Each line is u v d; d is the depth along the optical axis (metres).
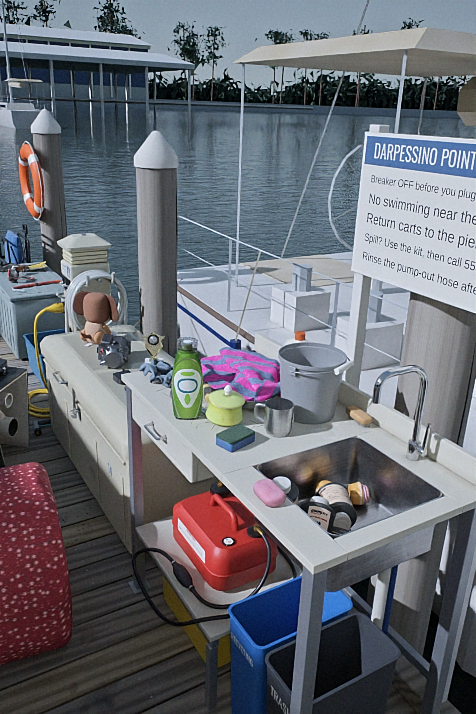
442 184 1.546
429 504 1.456
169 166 3.330
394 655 1.670
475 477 1.529
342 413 1.882
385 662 1.617
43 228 5.415
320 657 1.748
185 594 1.984
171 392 1.946
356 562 1.400
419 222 1.630
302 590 1.320
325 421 1.818
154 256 3.491
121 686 2.008
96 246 3.587
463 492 1.507
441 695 1.760
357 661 1.819
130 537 2.511
